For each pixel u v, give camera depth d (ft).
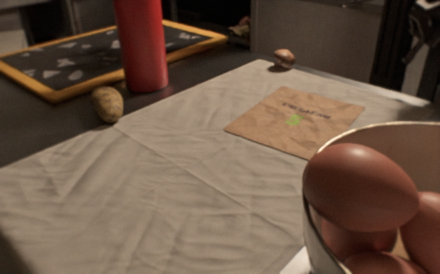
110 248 1.206
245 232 1.258
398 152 1.243
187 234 1.253
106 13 6.465
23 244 1.207
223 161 1.609
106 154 1.664
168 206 1.371
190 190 1.447
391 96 2.140
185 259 1.165
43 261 1.154
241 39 6.859
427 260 0.848
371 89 2.224
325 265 0.787
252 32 5.656
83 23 6.224
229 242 1.221
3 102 2.128
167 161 1.613
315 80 2.340
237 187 1.459
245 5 9.210
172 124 1.887
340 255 0.966
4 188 1.465
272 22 5.353
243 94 2.178
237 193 1.428
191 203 1.384
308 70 2.490
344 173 0.797
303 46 5.153
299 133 1.792
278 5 5.178
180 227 1.281
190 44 2.839
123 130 1.841
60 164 1.603
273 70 2.489
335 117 1.922
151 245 1.214
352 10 4.499
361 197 0.782
